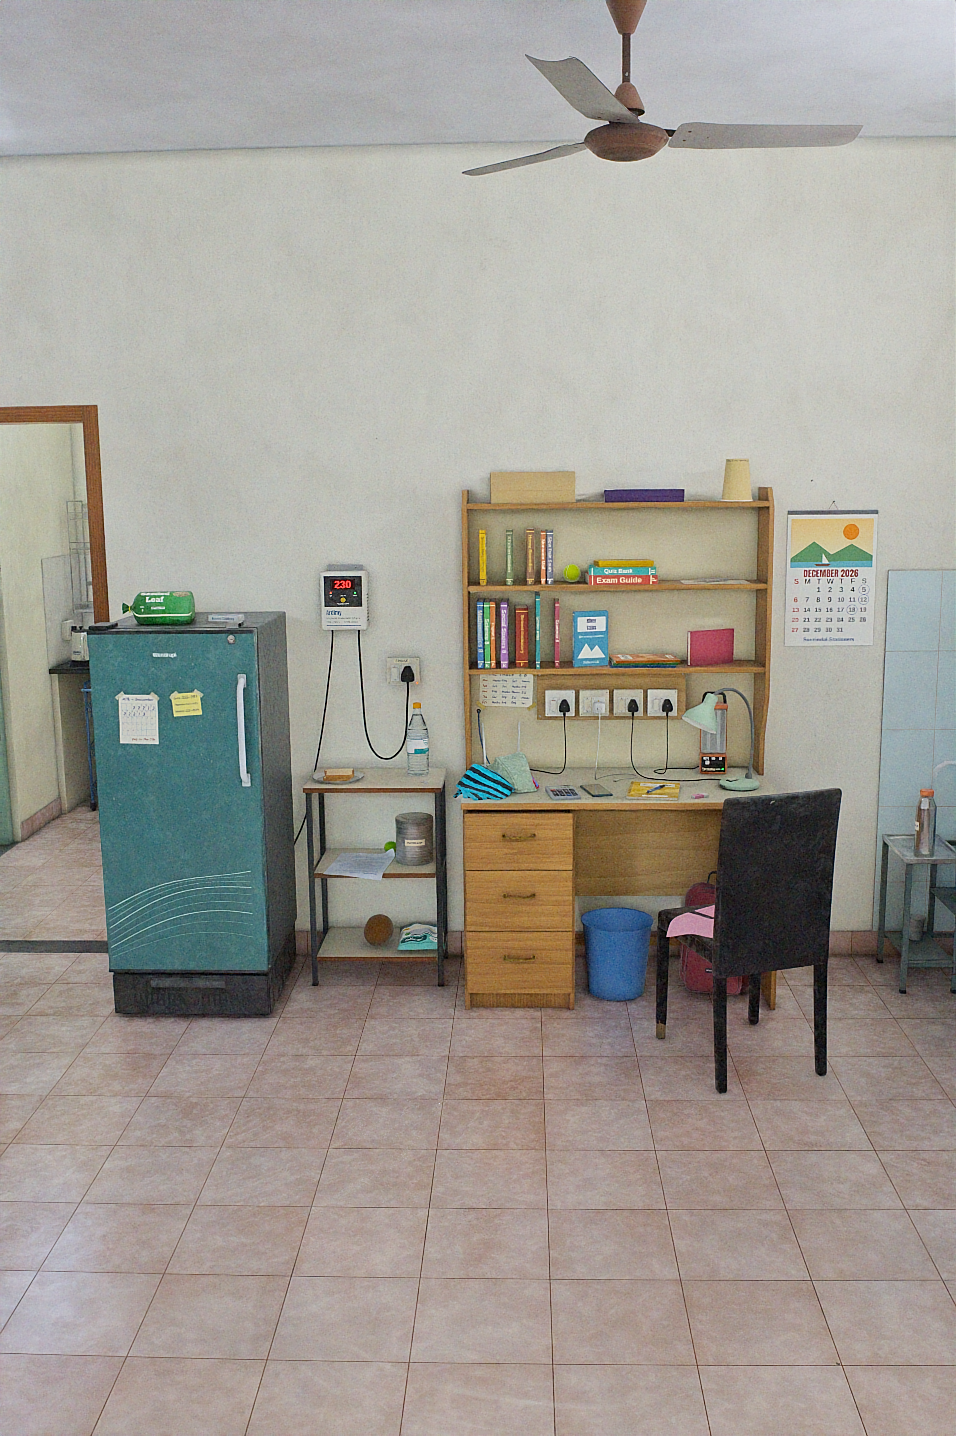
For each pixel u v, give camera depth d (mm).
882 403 4747
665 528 4837
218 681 4345
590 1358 2767
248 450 4857
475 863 4521
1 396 4853
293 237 4715
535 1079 4086
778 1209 3330
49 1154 3645
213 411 4836
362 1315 2922
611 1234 3231
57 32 3413
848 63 3754
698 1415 2588
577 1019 4540
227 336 4786
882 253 4653
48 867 6423
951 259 4648
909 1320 2872
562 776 4856
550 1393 2660
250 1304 2965
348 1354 2789
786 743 4983
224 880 4467
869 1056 4212
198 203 4705
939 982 4822
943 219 4625
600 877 5078
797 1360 2748
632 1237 3217
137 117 4234
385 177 4667
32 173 4706
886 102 4150
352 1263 3122
